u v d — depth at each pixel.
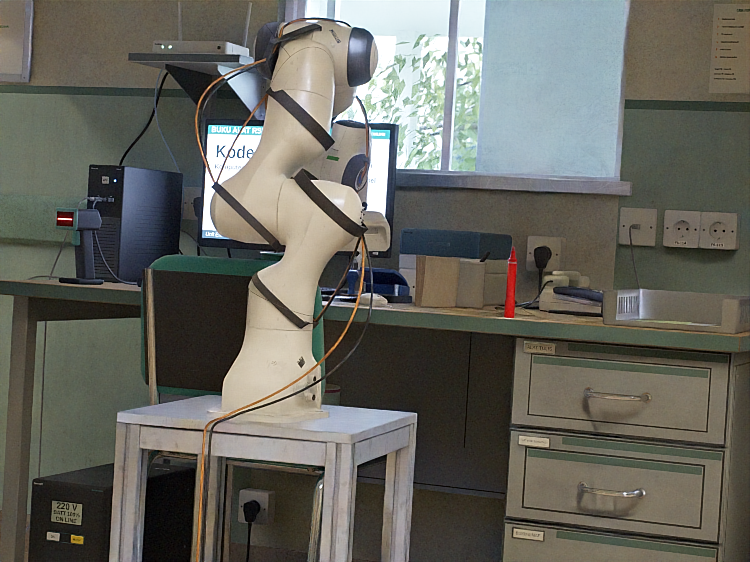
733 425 3.129
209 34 4.307
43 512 3.684
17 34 4.520
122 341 4.404
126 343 4.399
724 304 3.092
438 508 4.072
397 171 4.156
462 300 3.629
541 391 3.217
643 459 3.142
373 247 3.458
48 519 3.679
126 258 3.903
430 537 4.080
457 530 4.054
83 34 4.448
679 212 3.811
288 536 4.223
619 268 3.904
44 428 4.494
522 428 3.244
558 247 3.918
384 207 3.826
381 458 3.581
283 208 2.740
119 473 2.671
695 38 3.838
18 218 4.497
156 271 3.399
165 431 2.650
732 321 3.089
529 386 3.225
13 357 3.691
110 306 4.013
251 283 2.775
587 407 3.183
